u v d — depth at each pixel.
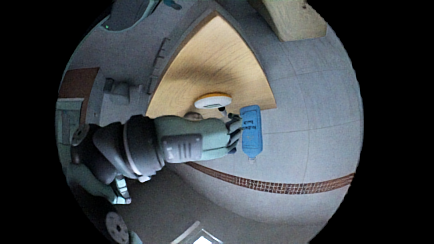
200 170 0.700
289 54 0.234
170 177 1.113
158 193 0.835
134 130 0.053
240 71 0.116
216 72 0.121
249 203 0.366
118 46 0.375
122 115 1.163
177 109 0.314
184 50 0.074
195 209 0.549
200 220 0.430
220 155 0.105
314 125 0.189
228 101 0.194
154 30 0.433
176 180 1.016
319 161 0.145
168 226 0.374
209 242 0.244
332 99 0.101
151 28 0.395
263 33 0.305
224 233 0.277
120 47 0.407
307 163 0.193
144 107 1.509
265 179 0.331
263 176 0.342
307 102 0.213
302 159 0.216
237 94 0.205
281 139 0.305
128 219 0.325
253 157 0.291
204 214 0.482
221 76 0.131
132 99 1.320
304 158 0.210
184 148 0.081
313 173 0.154
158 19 0.324
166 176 1.163
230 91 0.189
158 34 0.501
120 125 0.057
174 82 0.138
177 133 0.078
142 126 0.061
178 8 0.266
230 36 0.057
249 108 0.298
